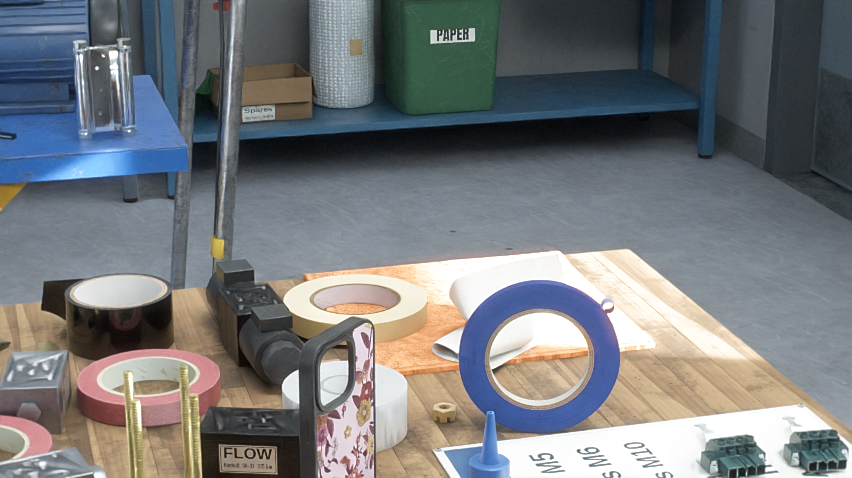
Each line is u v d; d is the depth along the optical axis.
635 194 4.830
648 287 1.570
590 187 4.898
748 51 5.105
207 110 5.058
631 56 5.662
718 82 5.333
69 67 2.626
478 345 1.235
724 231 4.496
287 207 4.702
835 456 1.188
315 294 1.484
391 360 1.386
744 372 1.372
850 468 1.196
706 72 5.113
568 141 5.405
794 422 1.250
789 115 4.978
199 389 1.289
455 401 1.315
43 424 1.251
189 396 0.872
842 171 4.855
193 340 1.439
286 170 5.069
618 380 1.356
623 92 5.297
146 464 1.206
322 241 4.408
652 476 1.184
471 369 1.242
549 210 4.678
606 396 1.248
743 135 5.182
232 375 1.365
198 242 4.399
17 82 2.635
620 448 1.228
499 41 5.515
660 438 1.245
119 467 1.201
